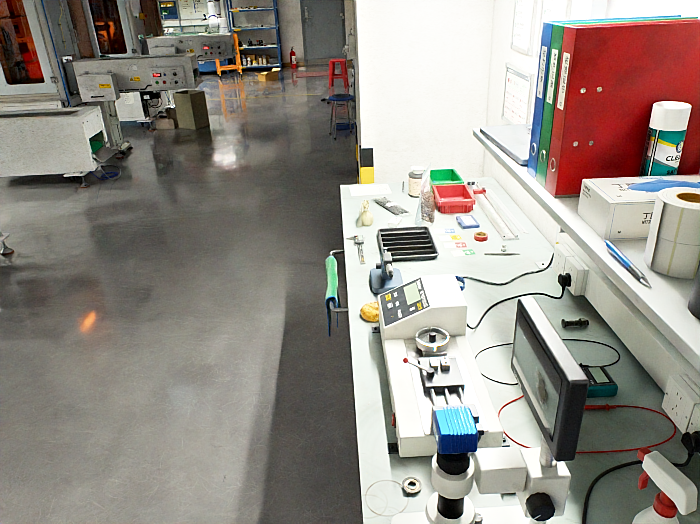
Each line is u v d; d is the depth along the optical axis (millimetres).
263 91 9723
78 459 2224
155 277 3604
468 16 2538
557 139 1077
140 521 1953
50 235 4304
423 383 1240
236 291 3395
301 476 2102
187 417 2416
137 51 6955
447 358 1263
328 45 12278
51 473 2165
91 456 2236
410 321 1378
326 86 9921
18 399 2570
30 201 5033
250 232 4197
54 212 4754
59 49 4889
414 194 2460
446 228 2152
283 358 2768
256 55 12295
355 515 1939
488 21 2551
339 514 1945
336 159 5826
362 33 2551
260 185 5171
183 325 3077
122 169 5818
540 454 804
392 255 1944
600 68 999
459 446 754
